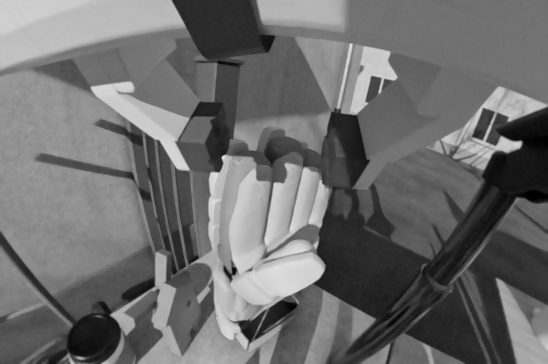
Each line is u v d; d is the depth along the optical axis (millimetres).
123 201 780
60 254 580
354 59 2516
